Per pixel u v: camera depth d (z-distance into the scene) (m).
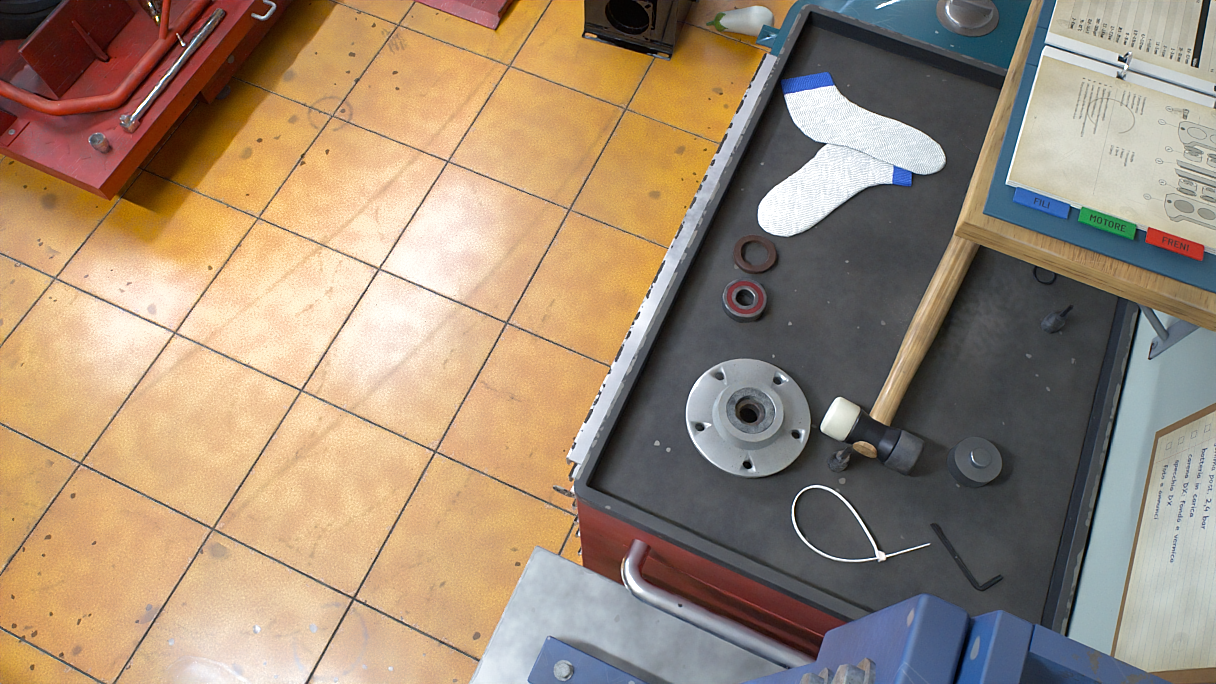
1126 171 0.673
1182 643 0.591
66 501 1.777
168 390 1.878
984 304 0.923
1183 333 0.789
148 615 1.689
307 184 2.096
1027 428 0.867
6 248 2.015
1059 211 0.663
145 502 1.778
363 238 2.037
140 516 1.766
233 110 2.183
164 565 1.728
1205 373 0.729
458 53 2.265
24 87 1.955
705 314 0.914
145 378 1.888
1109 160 0.677
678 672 0.907
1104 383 0.877
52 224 2.043
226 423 1.849
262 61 2.247
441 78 2.231
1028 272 0.939
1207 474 0.645
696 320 0.911
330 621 1.688
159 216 2.055
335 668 1.654
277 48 2.265
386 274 1.999
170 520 1.764
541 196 2.089
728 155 1.044
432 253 2.022
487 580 1.723
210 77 2.032
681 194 2.096
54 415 1.852
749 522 0.826
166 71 1.978
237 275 1.993
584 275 2.004
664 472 0.844
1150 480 0.720
